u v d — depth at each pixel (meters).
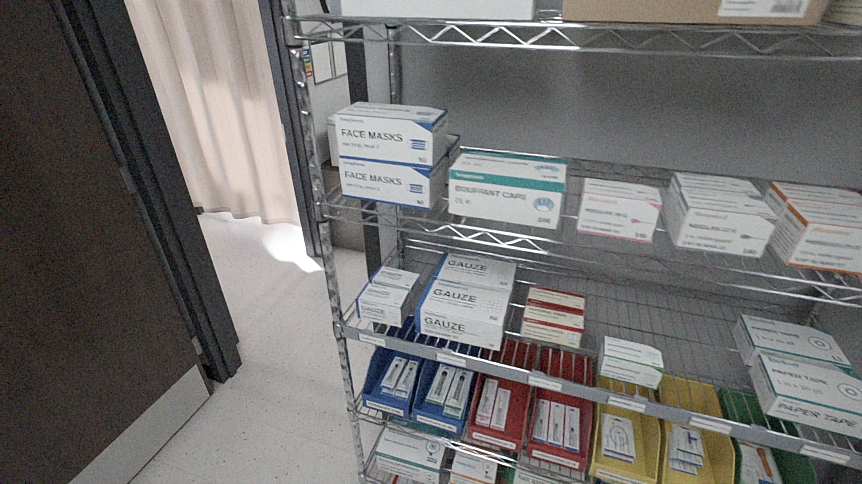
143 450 1.815
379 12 0.652
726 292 1.110
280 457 1.882
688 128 0.946
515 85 1.018
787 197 0.672
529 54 0.974
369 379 1.180
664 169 0.984
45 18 1.238
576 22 0.624
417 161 0.753
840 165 0.891
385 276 1.055
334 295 0.945
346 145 0.779
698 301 1.066
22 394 1.344
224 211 3.950
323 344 2.477
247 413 2.076
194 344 2.046
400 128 0.730
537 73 0.989
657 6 0.541
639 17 0.553
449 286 0.999
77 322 1.467
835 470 1.227
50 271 1.360
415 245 1.364
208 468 1.839
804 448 0.742
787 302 1.072
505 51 0.987
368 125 0.745
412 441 1.325
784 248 0.647
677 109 0.934
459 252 1.265
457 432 1.088
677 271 1.124
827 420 0.743
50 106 1.285
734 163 0.952
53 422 1.447
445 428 1.096
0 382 1.283
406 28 1.032
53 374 1.421
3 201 1.216
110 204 1.506
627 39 0.899
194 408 2.055
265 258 3.264
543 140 1.063
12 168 1.223
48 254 1.347
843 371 0.819
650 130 0.973
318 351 2.430
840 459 0.729
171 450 1.911
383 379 1.216
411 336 1.359
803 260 0.626
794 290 1.051
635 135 0.988
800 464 0.938
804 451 0.745
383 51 1.079
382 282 1.034
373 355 1.180
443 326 0.933
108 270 1.539
